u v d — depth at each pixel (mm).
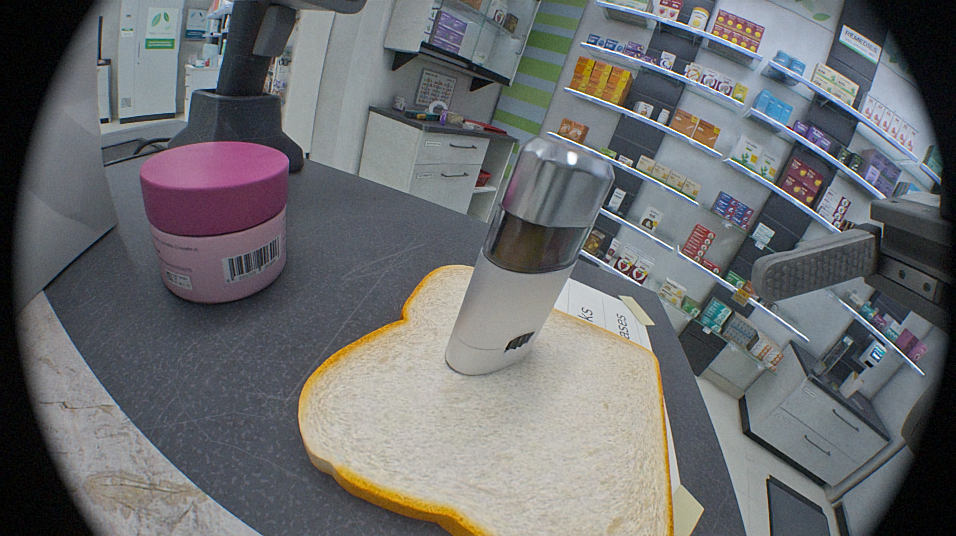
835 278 92
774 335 1546
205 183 73
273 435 68
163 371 65
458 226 220
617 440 87
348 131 1544
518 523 59
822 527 840
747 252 1513
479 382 94
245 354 84
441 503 59
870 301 1070
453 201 1806
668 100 1554
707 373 1875
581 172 65
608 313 181
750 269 1522
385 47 1307
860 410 958
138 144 187
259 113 175
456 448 72
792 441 1210
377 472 60
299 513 54
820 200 1121
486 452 74
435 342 103
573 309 172
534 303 85
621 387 109
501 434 80
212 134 156
